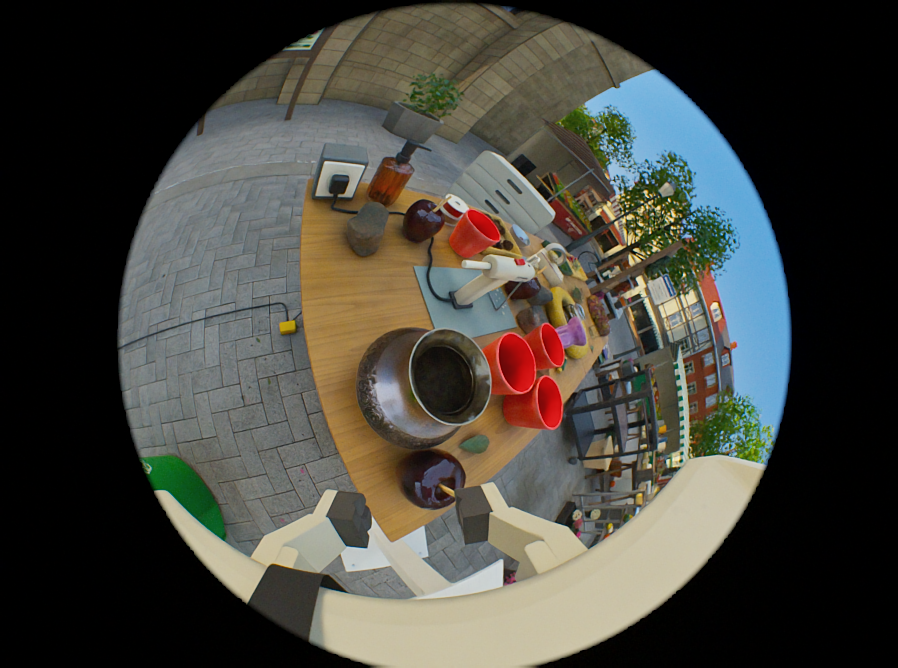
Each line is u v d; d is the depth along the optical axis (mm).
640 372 1622
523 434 431
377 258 360
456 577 758
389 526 209
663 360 6661
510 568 973
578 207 5823
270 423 648
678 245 797
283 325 791
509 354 403
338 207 338
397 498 237
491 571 328
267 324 772
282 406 715
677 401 5962
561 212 5127
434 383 311
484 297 503
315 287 272
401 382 187
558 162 5396
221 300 600
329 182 278
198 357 452
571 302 801
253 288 749
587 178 6175
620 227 4972
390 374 192
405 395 184
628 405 2704
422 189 1963
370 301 325
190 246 417
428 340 188
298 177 1055
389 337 218
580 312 707
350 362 275
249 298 724
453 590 252
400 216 435
